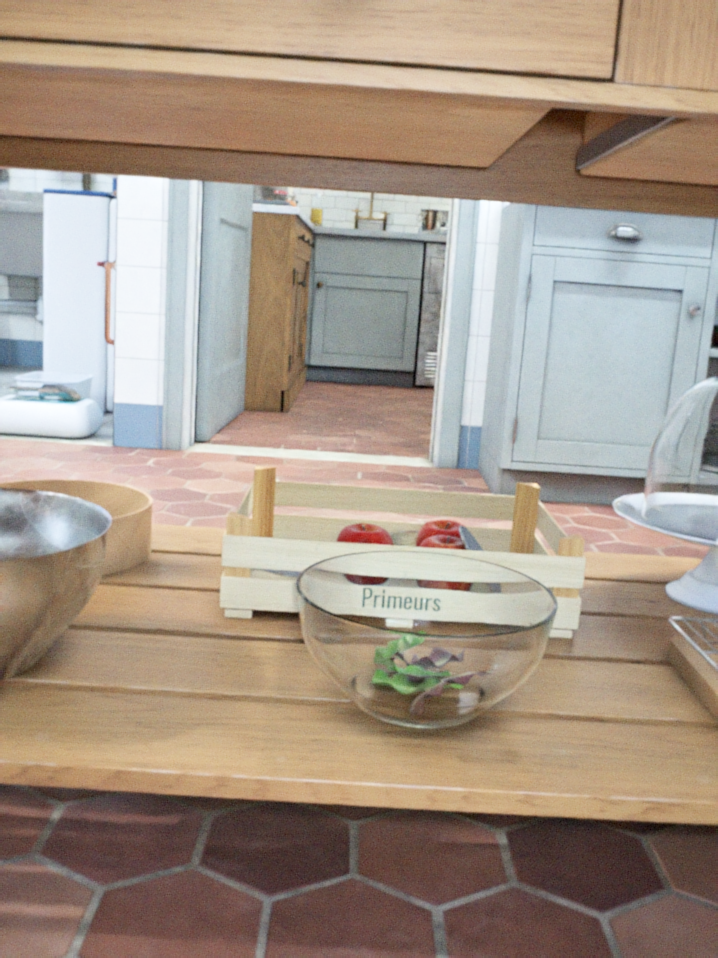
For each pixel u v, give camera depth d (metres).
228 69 0.603
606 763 0.771
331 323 5.510
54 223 3.693
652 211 1.305
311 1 0.592
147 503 1.279
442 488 2.855
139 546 1.205
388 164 1.290
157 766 0.719
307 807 1.078
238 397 3.977
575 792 0.722
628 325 2.625
